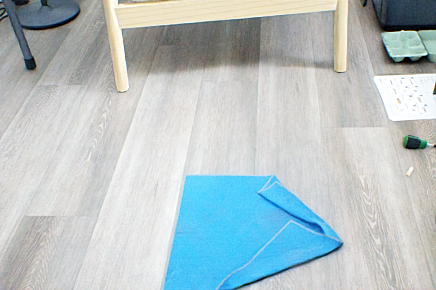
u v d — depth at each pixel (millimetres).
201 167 1295
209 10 1476
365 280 1013
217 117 1454
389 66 1609
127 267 1069
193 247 1098
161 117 1469
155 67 1685
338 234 1103
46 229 1163
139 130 1428
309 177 1245
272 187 1220
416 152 1294
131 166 1313
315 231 1113
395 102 1458
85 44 1833
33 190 1264
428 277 1011
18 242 1138
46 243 1131
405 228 1108
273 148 1336
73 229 1158
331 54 1685
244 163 1298
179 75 1638
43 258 1100
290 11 1496
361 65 1623
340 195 1194
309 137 1363
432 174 1230
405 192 1190
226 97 1528
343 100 1483
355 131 1371
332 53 1690
